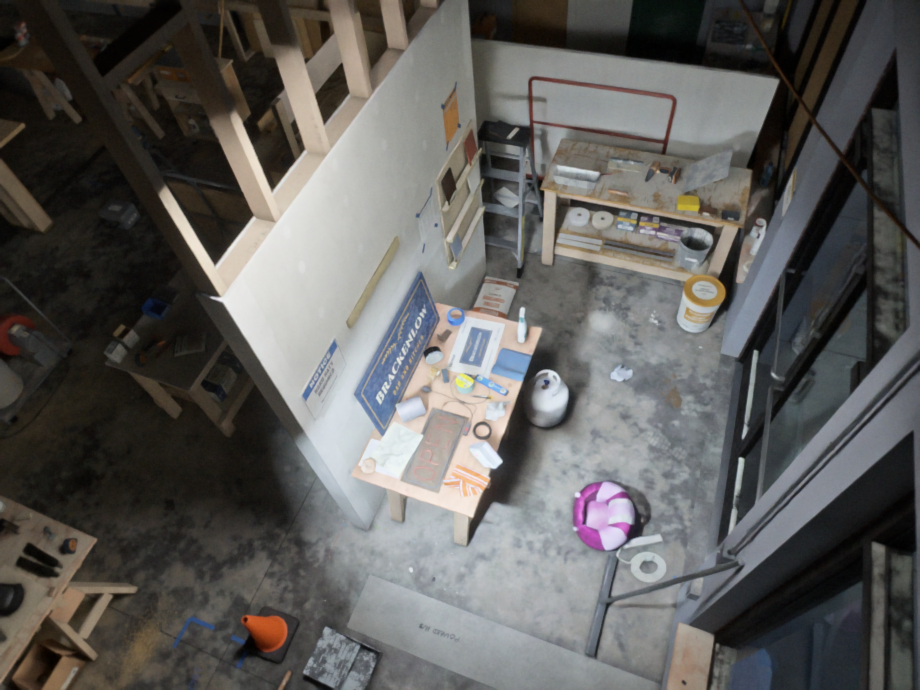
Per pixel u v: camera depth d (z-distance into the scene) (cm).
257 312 229.3
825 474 181.3
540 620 368.1
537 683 348.7
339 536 408.2
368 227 298.3
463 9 340.1
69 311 546.3
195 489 436.4
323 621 378.1
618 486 396.8
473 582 384.1
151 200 176.0
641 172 459.7
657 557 382.1
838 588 205.3
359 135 267.7
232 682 362.3
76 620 390.2
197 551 410.2
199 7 758.2
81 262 581.5
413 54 296.8
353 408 335.6
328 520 415.2
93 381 499.1
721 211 430.0
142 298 547.5
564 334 486.0
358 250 294.3
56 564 329.7
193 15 167.5
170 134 689.1
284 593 389.8
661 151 505.6
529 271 526.5
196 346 404.0
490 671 354.3
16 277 577.8
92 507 434.9
